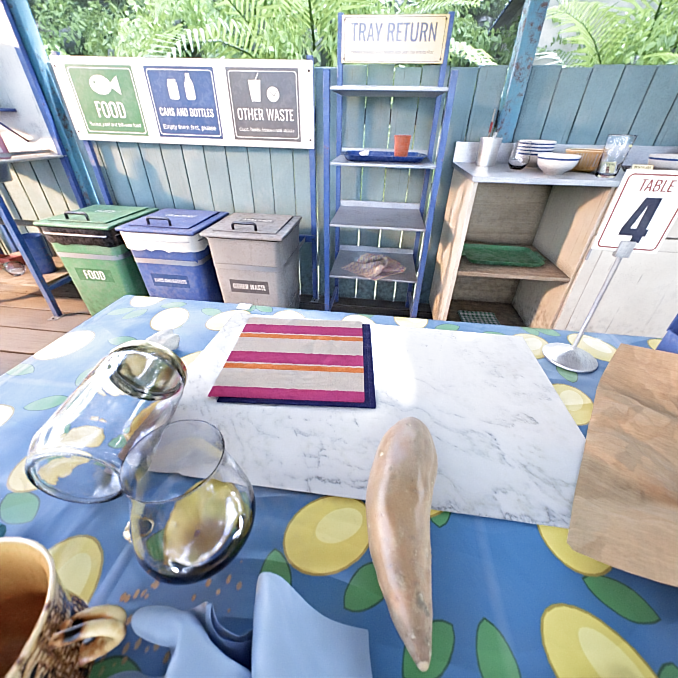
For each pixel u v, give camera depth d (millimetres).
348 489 314
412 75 1591
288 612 204
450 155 1748
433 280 2035
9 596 202
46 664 163
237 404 403
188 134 1781
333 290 2265
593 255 1393
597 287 1460
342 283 2228
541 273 1522
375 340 526
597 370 478
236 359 473
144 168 1987
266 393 416
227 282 1672
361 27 1462
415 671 214
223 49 6330
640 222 390
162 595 244
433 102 1637
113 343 509
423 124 1690
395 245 2043
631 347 469
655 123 1577
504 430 378
